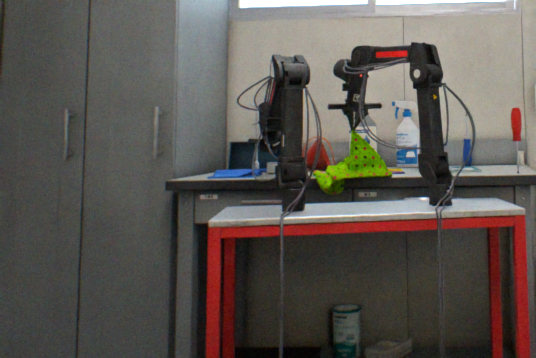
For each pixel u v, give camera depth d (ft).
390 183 7.048
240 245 8.753
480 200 6.699
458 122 9.054
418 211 5.894
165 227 7.460
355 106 7.137
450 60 9.153
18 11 7.833
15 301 7.459
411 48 6.608
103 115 7.640
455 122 9.056
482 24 9.184
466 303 8.786
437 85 6.526
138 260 7.435
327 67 9.234
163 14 7.734
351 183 7.070
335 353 8.267
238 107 9.240
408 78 9.157
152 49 7.695
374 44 9.234
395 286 8.860
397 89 9.148
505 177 6.991
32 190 7.588
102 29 7.753
